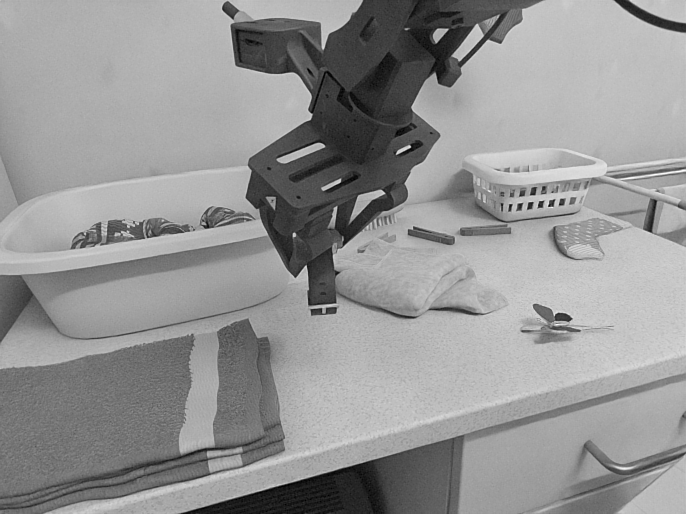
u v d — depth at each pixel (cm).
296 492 73.6
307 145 27.8
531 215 72.7
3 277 57.1
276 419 34.2
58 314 46.7
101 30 61.2
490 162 80.1
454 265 55.1
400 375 41.0
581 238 63.5
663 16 83.8
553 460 46.3
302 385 40.4
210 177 67.8
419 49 24.6
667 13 83.8
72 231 61.7
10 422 35.0
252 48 28.7
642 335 44.6
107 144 66.8
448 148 82.2
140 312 48.0
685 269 56.2
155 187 65.9
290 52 27.8
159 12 62.2
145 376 38.8
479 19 22.1
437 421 36.3
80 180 67.6
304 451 33.9
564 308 49.6
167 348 42.1
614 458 49.3
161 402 36.1
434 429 36.5
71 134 65.0
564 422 44.3
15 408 36.4
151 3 61.6
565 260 60.0
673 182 100.6
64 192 61.0
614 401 45.2
